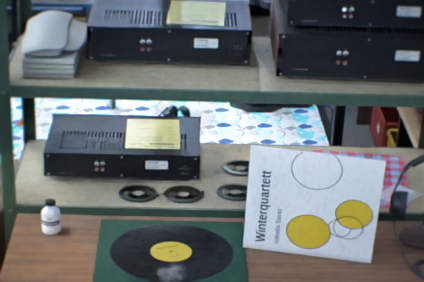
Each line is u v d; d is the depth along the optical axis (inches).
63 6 183.88
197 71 116.00
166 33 115.23
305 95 111.84
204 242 111.86
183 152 122.86
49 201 110.91
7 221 118.25
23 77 112.54
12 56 118.20
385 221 117.73
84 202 118.64
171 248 110.48
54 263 107.31
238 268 107.66
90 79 112.82
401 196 111.31
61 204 118.02
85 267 106.88
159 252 109.68
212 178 125.05
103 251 109.56
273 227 109.62
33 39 114.26
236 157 130.29
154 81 112.97
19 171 124.73
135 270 106.43
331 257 110.16
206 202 119.75
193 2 122.95
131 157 122.07
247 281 105.59
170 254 109.41
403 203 110.99
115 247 110.23
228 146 132.98
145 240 111.74
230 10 121.11
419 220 119.76
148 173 123.15
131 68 116.08
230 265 108.12
